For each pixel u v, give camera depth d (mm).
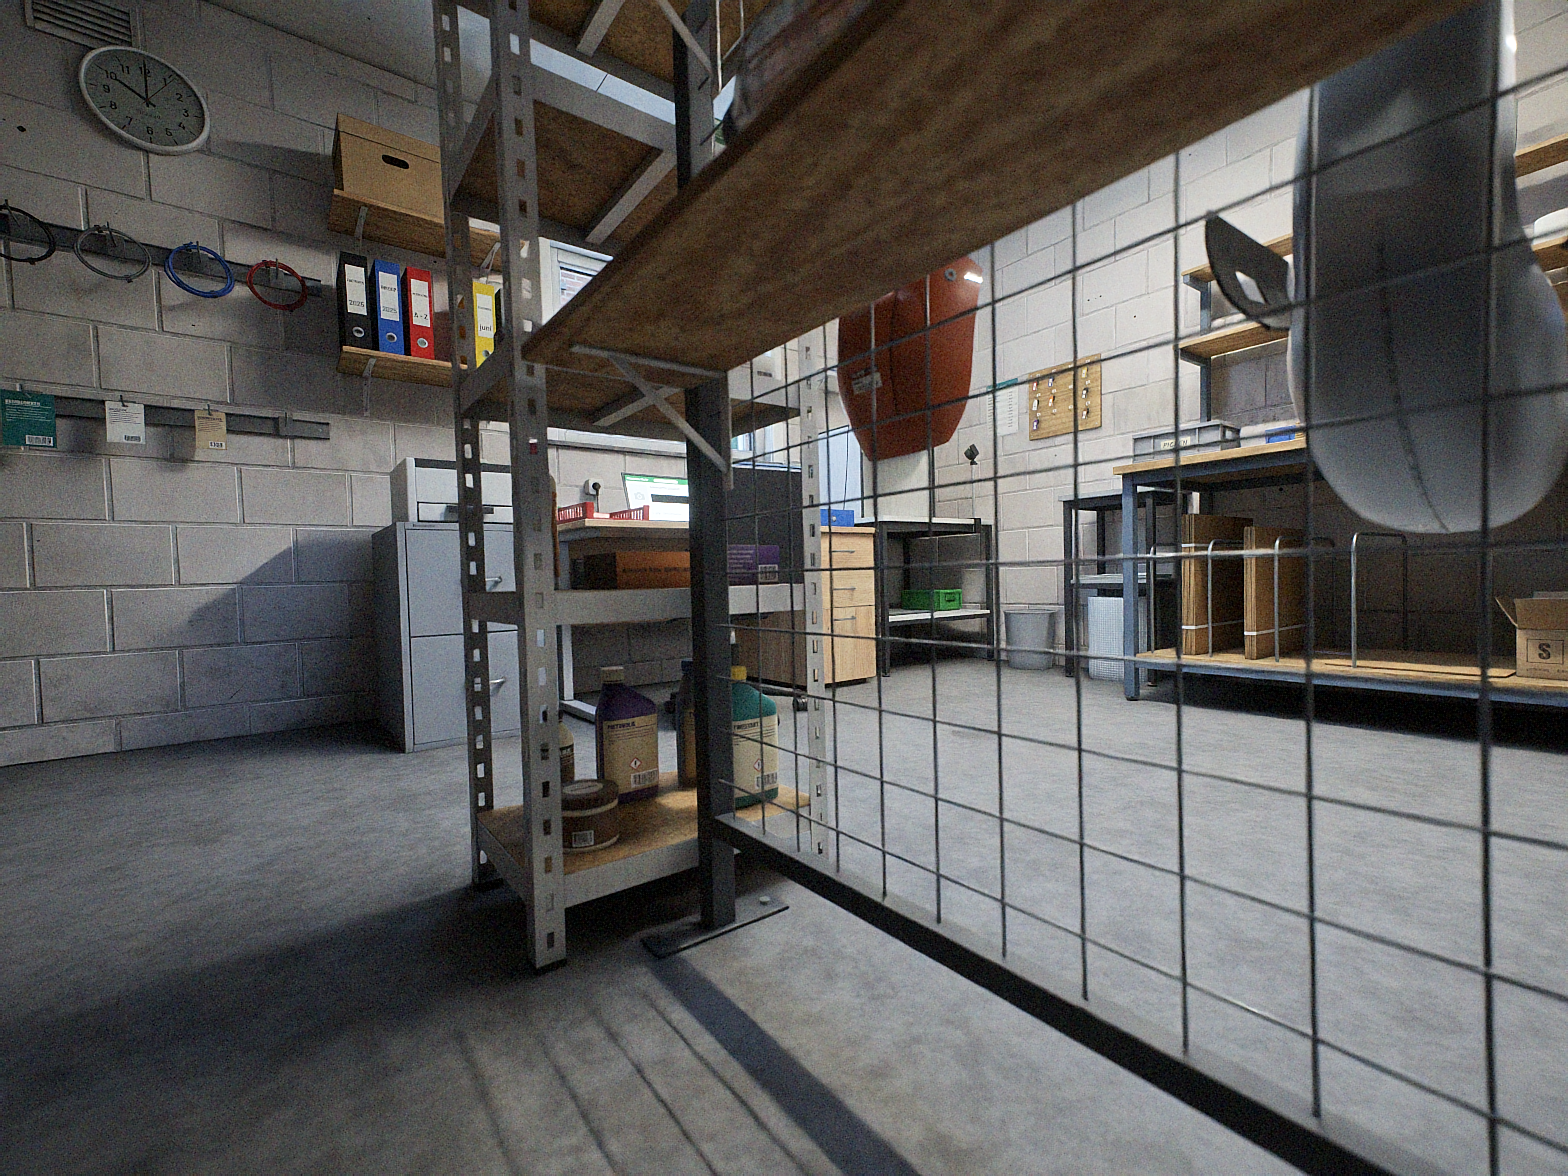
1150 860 1209
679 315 701
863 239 553
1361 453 596
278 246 2504
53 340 2178
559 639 2744
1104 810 1460
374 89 2685
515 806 1215
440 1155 630
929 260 593
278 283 2486
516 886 975
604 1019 810
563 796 1004
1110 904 1055
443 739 2178
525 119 885
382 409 2696
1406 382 541
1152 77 384
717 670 992
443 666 2176
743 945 961
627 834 1065
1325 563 2748
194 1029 824
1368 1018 788
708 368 876
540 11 1219
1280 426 2850
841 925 1008
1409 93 506
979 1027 779
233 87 2433
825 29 466
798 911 1053
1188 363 3118
